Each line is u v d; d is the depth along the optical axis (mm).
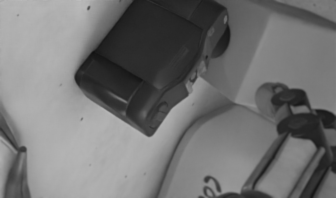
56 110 384
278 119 193
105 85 371
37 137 379
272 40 438
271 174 164
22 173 362
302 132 176
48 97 371
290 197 159
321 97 485
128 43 382
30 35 332
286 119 186
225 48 450
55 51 357
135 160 517
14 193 368
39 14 330
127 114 361
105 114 439
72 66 378
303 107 195
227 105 654
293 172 166
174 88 364
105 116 440
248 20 445
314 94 480
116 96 364
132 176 526
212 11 380
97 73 377
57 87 374
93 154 450
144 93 361
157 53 372
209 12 380
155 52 372
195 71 380
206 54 381
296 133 176
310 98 479
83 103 407
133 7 397
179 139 580
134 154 510
